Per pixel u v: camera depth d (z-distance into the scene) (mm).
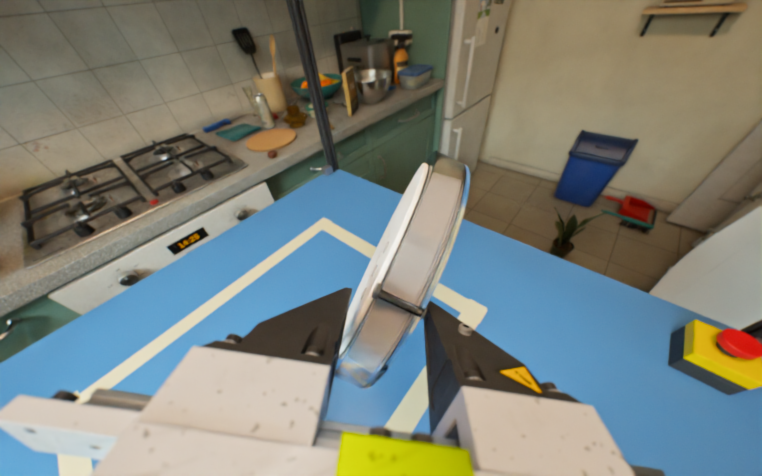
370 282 147
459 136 1662
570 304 491
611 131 1759
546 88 1856
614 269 1511
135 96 988
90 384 461
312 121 1150
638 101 1595
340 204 786
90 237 663
